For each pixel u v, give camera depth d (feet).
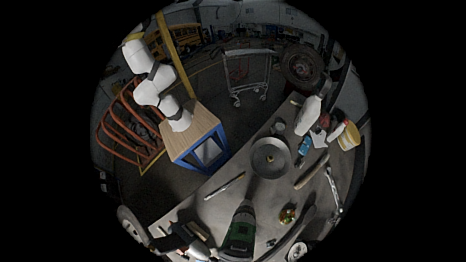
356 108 0.810
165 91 8.705
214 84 7.417
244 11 20.628
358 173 0.454
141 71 0.760
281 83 6.589
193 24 13.310
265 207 0.807
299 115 1.080
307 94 4.284
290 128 1.246
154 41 8.509
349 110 1.031
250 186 0.957
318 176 0.830
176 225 0.612
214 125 1.895
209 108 5.927
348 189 0.522
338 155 0.862
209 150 3.576
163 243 0.300
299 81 3.608
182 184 3.743
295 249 0.345
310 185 0.808
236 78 6.668
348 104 0.997
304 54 2.409
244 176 1.006
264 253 0.464
